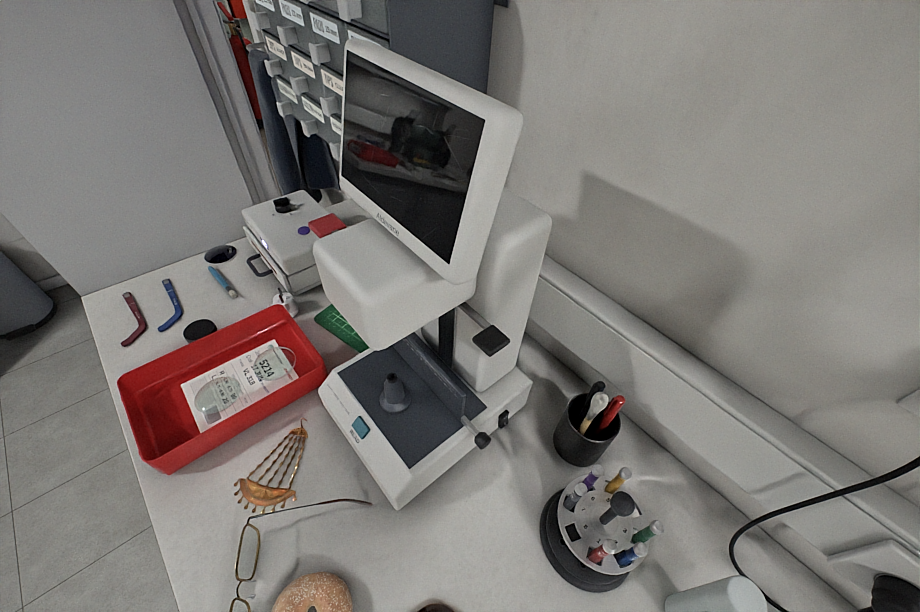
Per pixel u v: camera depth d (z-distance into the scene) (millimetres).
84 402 1544
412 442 493
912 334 314
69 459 1397
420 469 473
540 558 483
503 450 573
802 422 414
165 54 1593
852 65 272
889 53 258
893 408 347
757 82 315
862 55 267
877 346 335
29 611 1113
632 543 445
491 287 390
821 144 303
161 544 474
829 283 340
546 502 524
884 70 263
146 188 1817
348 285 318
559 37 422
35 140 1496
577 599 457
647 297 490
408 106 273
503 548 489
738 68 320
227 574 457
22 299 1688
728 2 306
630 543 433
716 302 425
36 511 1282
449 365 557
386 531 495
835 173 305
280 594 430
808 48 285
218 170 1971
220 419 575
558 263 578
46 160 1547
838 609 463
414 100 267
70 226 1716
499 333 396
